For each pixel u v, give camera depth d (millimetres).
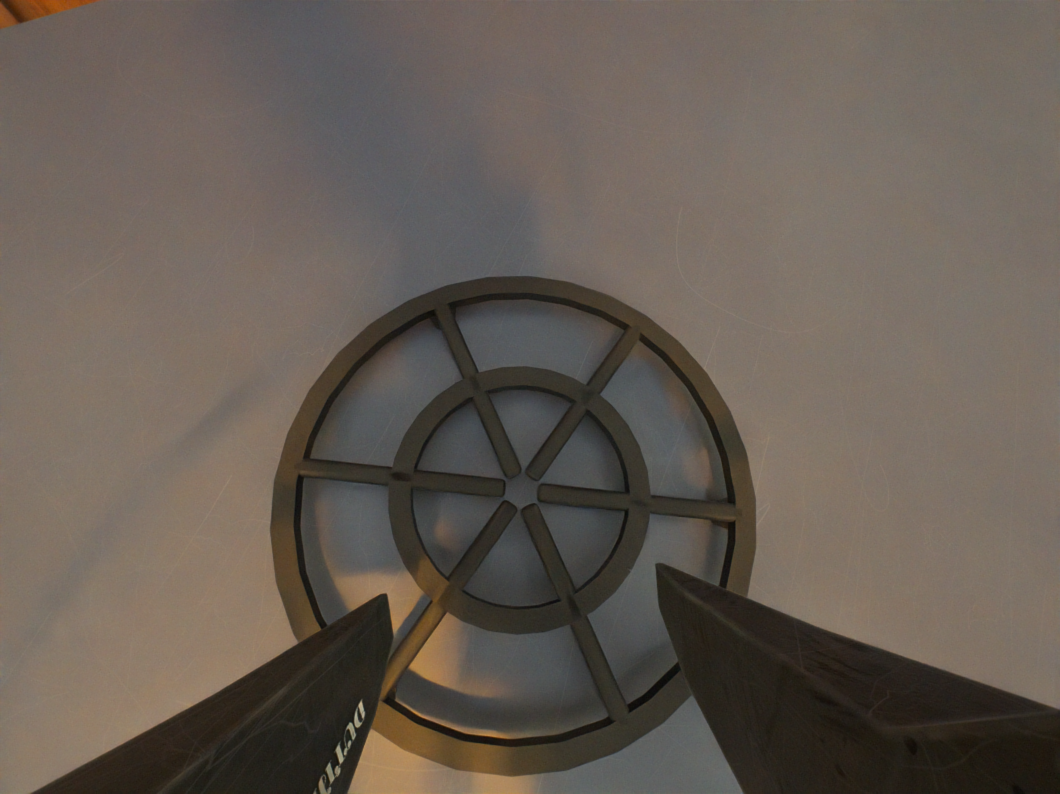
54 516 174
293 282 206
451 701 165
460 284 191
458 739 147
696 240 226
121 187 214
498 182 228
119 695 159
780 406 205
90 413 185
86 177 214
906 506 196
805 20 274
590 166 234
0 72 227
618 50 258
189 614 167
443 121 236
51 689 158
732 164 241
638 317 192
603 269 218
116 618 166
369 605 91
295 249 211
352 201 220
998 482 202
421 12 256
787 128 250
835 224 234
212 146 223
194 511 177
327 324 202
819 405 206
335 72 240
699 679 79
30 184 211
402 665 151
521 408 197
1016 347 221
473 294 190
